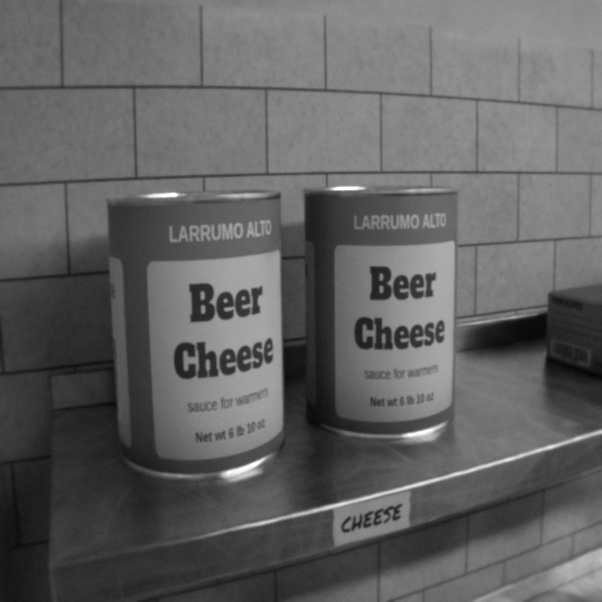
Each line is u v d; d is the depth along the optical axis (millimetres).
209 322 479
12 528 648
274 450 532
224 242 477
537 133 872
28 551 657
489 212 851
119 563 396
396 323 548
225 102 695
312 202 580
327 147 748
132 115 657
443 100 804
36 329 640
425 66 789
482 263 854
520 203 871
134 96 656
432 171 808
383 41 763
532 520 945
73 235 646
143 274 478
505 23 832
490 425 586
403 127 785
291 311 751
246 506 452
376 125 770
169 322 476
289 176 733
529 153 869
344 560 816
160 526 425
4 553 593
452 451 534
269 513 442
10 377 633
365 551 827
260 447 514
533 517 945
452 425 590
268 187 724
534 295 898
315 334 590
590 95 907
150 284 477
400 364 552
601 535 1017
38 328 640
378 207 537
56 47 619
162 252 471
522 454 523
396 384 554
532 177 875
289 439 570
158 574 407
